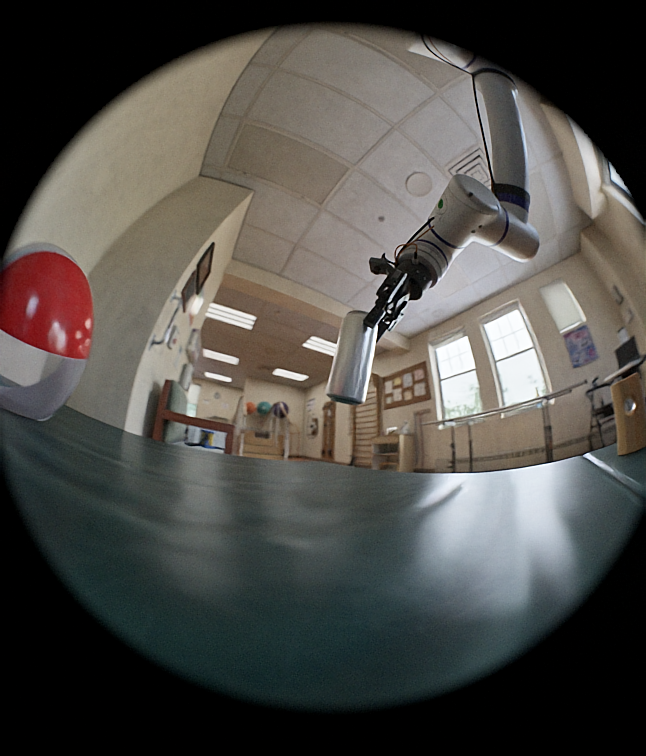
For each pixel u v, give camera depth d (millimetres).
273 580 63
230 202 1191
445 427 3054
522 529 68
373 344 319
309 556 97
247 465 518
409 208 1557
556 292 1462
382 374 4623
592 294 849
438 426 3046
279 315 3502
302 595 53
